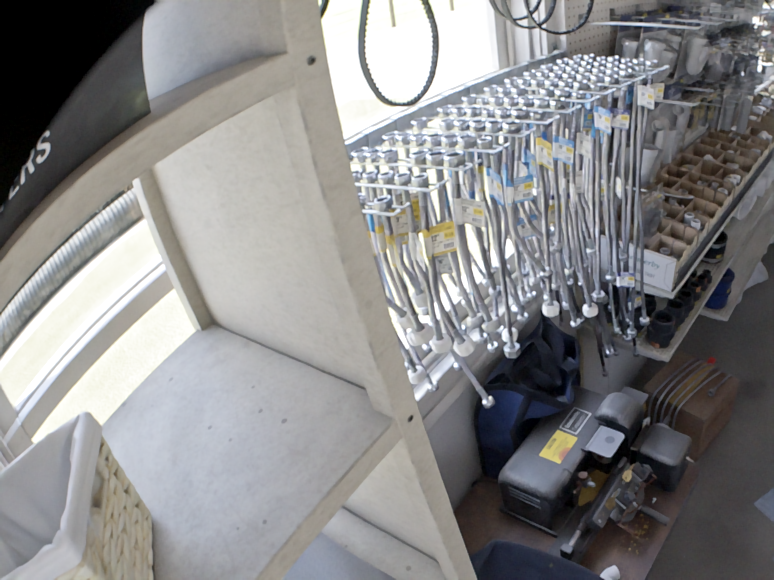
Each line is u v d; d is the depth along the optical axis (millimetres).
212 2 250
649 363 2837
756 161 2134
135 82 217
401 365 510
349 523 885
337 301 438
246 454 518
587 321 1937
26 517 366
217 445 528
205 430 543
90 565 316
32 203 187
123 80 204
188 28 280
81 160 215
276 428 537
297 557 472
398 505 759
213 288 596
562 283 1224
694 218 1749
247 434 534
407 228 738
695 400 2312
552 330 1543
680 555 2175
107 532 367
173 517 474
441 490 658
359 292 425
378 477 724
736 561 2144
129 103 226
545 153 828
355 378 562
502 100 865
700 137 2166
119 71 193
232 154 391
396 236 739
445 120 803
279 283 506
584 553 1449
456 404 1462
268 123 344
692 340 2937
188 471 509
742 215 2299
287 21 241
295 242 442
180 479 503
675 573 2129
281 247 459
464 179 952
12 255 150
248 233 469
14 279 160
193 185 455
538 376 1504
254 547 451
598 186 1066
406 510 756
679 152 1694
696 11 1465
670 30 1316
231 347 629
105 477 390
